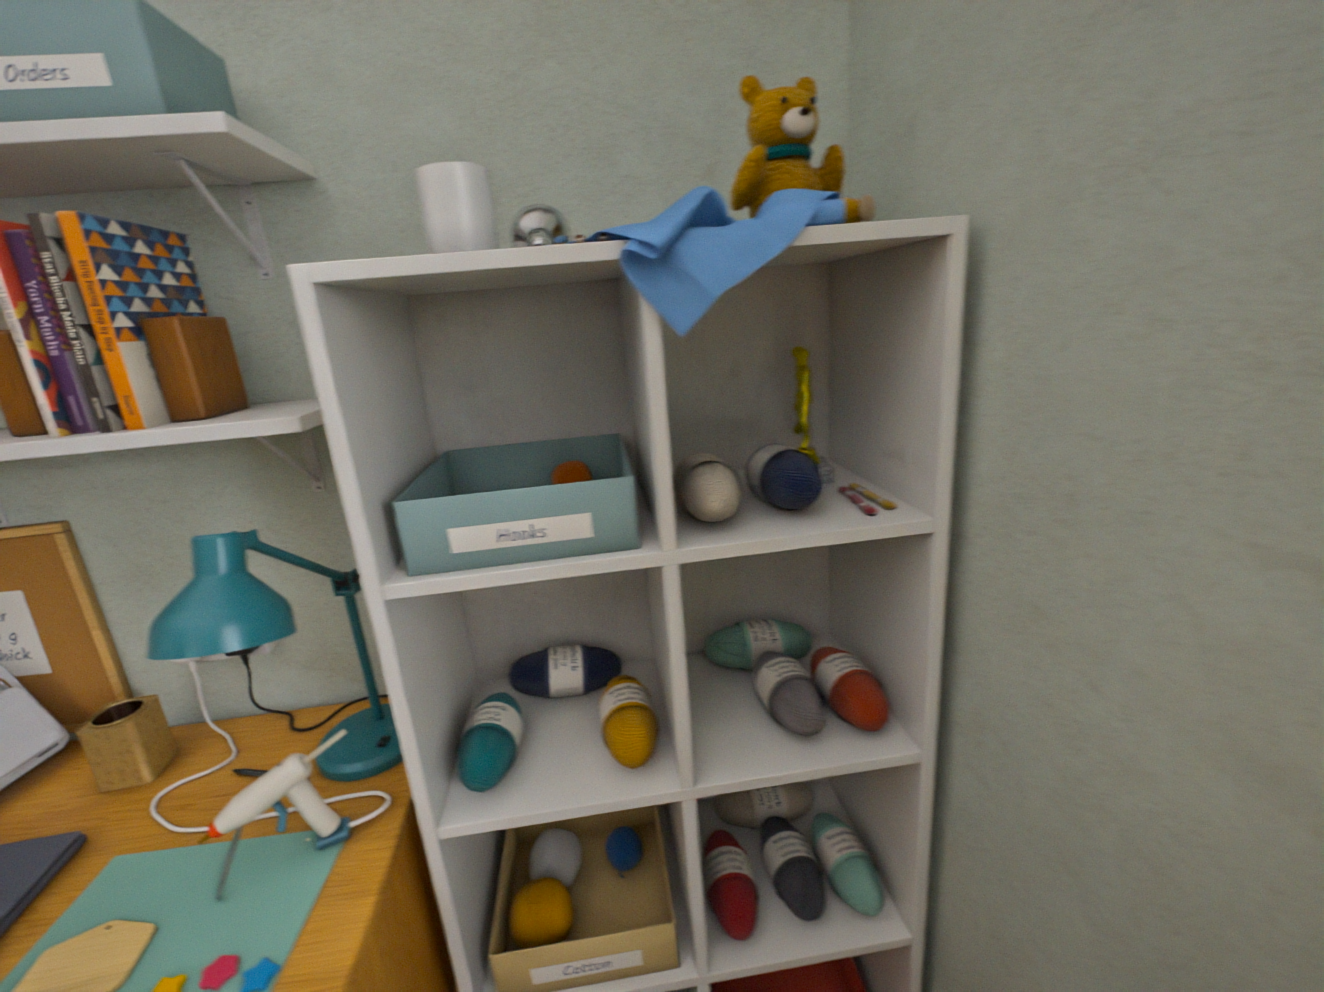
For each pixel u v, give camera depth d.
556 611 1.037
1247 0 0.376
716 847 0.995
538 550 0.686
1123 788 0.537
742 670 1.015
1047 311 0.564
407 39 0.820
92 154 0.670
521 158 0.875
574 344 0.921
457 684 0.920
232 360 0.831
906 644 0.821
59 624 0.962
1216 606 0.436
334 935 0.636
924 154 0.730
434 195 0.642
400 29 0.816
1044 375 0.577
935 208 0.719
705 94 0.881
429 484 0.793
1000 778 0.715
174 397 0.749
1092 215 0.504
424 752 0.738
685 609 1.066
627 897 0.997
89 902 0.698
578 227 0.909
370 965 0.683
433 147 0.858
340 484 0.620
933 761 0.812
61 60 0.619
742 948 0.907
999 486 0.659
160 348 0.733
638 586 1.043
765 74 0.883
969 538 0.724
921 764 0.816
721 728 0.887
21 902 0.693
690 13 0.851
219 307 0.881
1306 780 0.390
